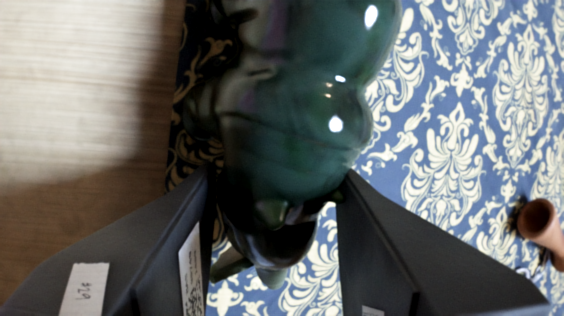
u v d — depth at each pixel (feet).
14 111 0.417
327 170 0.335
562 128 0.731
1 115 0.413
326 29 0.306
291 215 0.360
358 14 0.301
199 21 0.467
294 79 0.317
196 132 0.470
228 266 0.450
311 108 0.308
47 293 0.197
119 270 0.226
